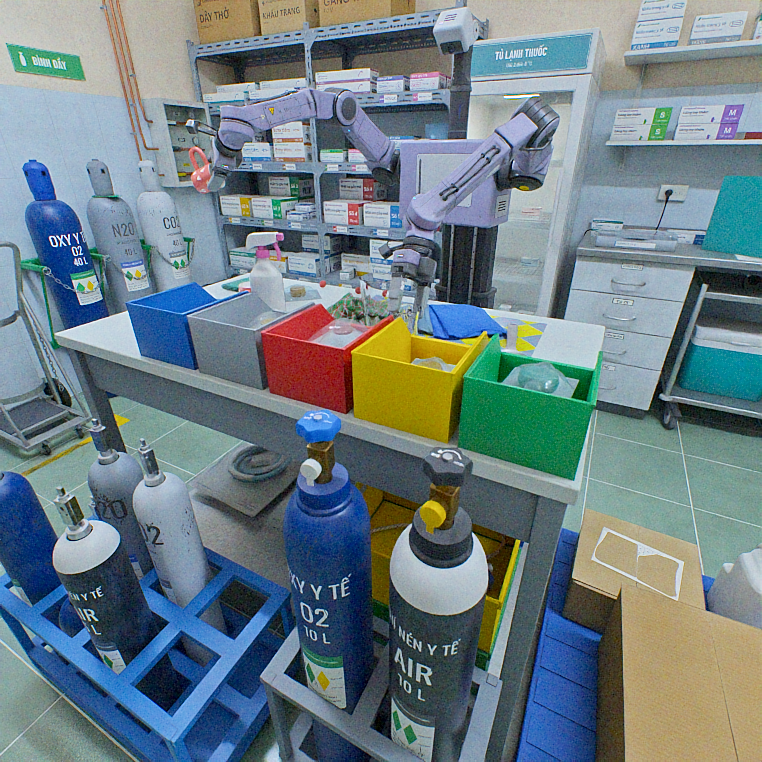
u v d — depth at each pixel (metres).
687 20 2.006
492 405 0.606
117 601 0.845
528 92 1.877
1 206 2.115
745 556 1.113
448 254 1.635
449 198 0.903
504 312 1.229
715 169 2.174
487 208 1.297
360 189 2.832
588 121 2.033
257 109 1.060
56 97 2.220
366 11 2.244
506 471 0.624
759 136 1.925
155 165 2.553
